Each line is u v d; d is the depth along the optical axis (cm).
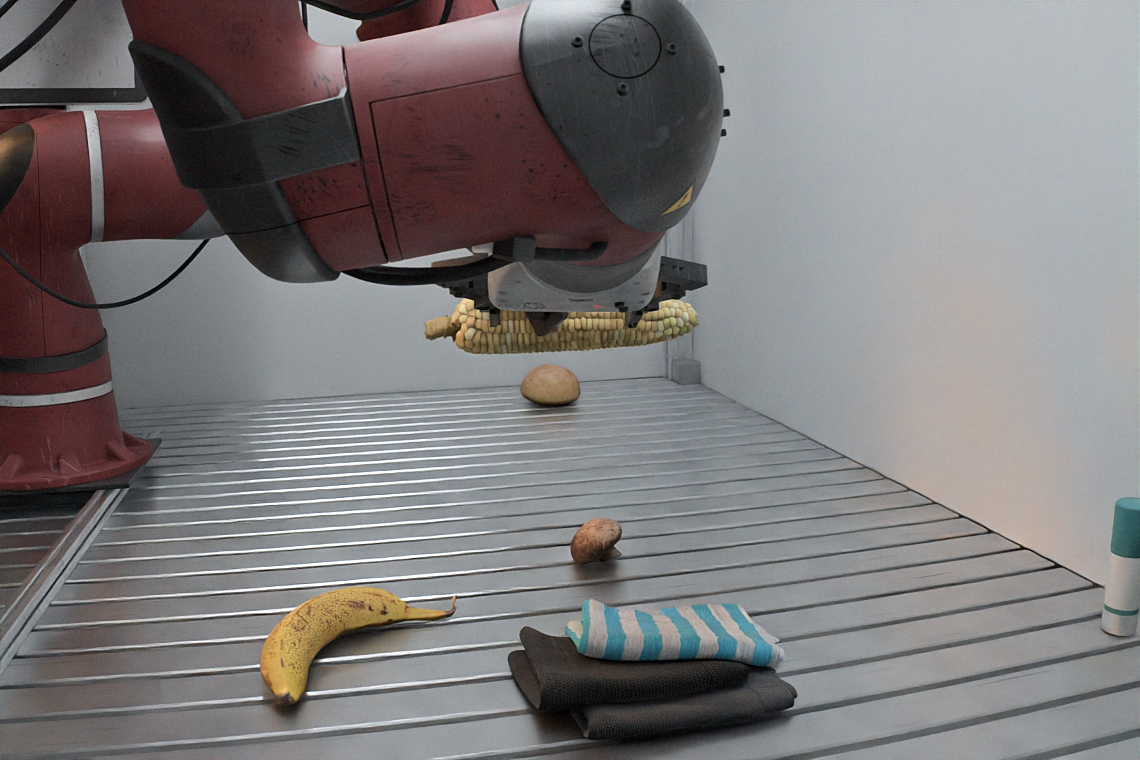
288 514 95.0
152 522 92.3
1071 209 73.7
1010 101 79.9
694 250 158.1
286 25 32.8
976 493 88.2
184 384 147.3
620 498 99.1
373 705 58.1
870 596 73.4
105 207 90.7
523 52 32.9
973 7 83.6
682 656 59.2
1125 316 68.8
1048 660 61.4
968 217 87.2
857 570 78.3
